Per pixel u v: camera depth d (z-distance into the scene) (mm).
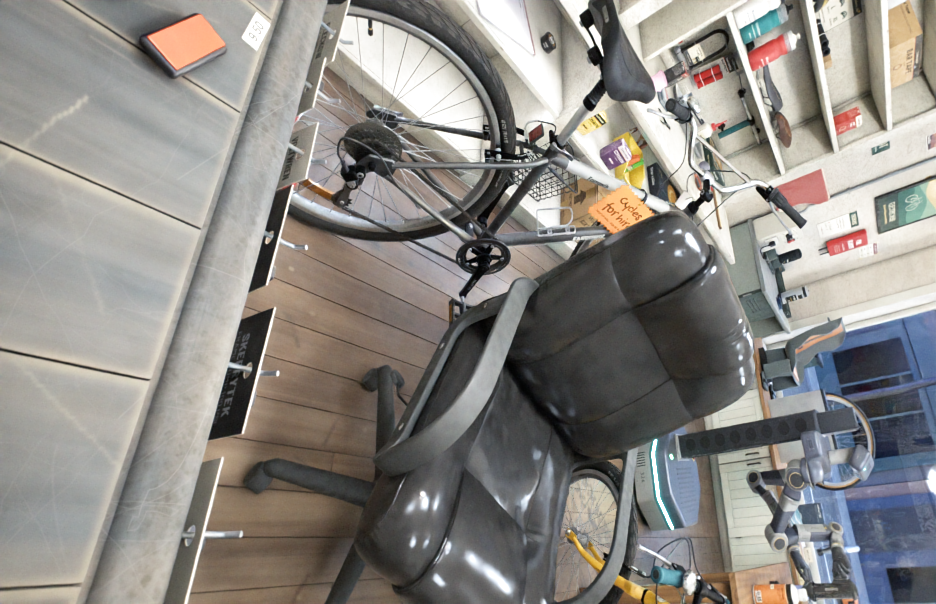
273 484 1131
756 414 3826
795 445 3756
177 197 352
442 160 1939
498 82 1117
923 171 3105
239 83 412
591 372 1161
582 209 2419
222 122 392
